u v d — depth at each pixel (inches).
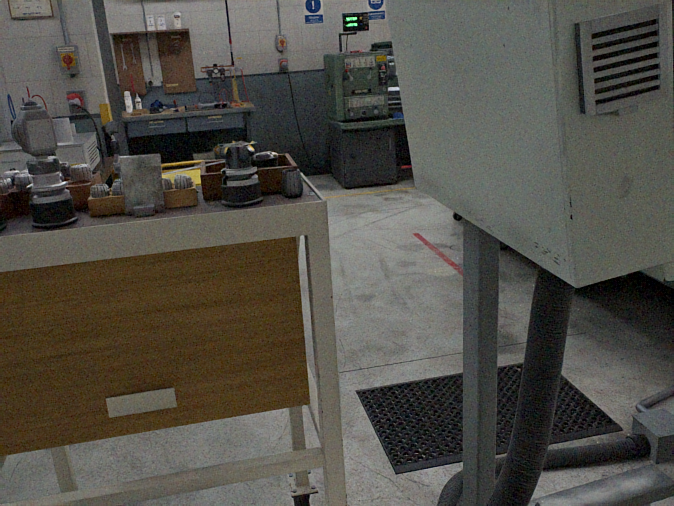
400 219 213.88
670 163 35.19
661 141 34.67
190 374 47.86
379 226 207.67
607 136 33.90
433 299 149.01
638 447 90.13
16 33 137.27
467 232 61.14
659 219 36.13
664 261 37.06
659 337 124.75
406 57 54.26
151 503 88.40
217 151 44.73
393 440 98.29
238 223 43.52
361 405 108.44
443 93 48.14
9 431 46.24
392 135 255.30
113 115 157.12
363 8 273.11
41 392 45.87
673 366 114.19
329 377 48.94
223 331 47.39
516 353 122.21
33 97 133.41
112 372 46.53
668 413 93.20
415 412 104.74
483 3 38.10
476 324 61.81
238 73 270.38
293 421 78.59
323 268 46.18
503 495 54.86
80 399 46.64
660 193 35.63
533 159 37.08
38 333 44.56
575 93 32.79
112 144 46.93
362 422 103.68
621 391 107.61
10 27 136.70
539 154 36.24
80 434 47.45
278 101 277.25
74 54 137.79
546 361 52.37
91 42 140.80
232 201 44.61
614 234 35.80
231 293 46.64
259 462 50.66
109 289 44.68
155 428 48.58
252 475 50.34
